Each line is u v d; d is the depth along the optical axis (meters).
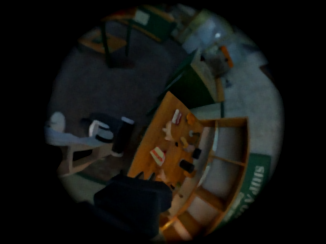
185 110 0.505
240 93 0.385
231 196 0.118
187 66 0.709
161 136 0.384
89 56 0.414
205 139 0.586
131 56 0.892
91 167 0.518
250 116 0.267
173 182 0.426
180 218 0.175
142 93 1.056
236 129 0.351
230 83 0.492
